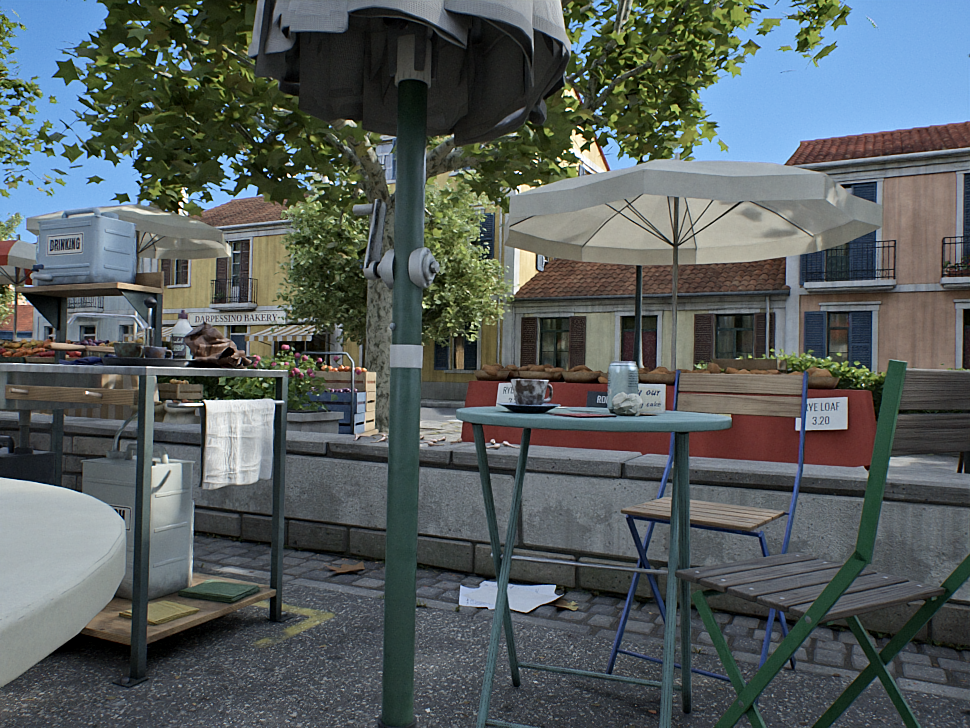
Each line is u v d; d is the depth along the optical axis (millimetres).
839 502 2449
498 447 3043
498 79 1088
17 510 386
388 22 912
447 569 3057
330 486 3307
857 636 1434
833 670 2088
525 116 1060
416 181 941
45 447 4125
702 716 1780
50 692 1830
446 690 1894
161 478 2261
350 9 775
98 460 2344
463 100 1114
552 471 2867
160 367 1958
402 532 930
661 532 2690
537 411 1572
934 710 1843
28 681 1891
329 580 2904
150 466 1933
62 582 259
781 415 2147
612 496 2769
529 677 1989
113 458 2382
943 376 1064
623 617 2067
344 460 3289
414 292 939
